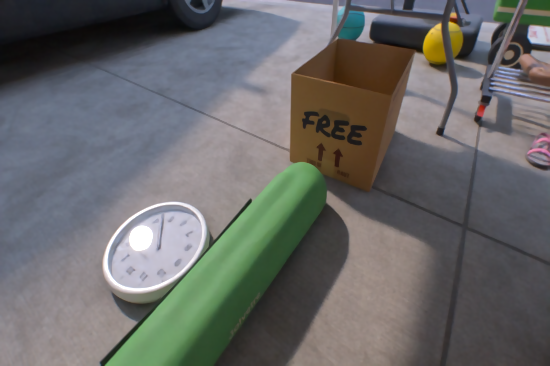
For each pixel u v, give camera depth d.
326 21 2.694
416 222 0.796
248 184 0.934
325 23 2.633
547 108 1.289
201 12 2.459
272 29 2.503
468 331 0.576
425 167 0.982
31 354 0.560
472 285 0.651
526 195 0.868
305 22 2.681
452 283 0.656
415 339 0.566
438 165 0.989
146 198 0.893
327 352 0.552
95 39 2.374
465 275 0.670
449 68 1.007
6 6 1.444
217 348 0.497
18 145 1.144
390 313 0.606
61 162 1.049
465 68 1.688
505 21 1.503
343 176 0.919
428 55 1.688
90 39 2.374
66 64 1.897
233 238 0.592
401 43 1.983
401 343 0.561
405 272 0.679
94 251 0.744
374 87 1.125
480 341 0.561
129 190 0.923
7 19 1.465
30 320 0.611
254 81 1.604
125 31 2.561
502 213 0.815
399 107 1.036
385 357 0.543
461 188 0.898
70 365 0.544
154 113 1.332
